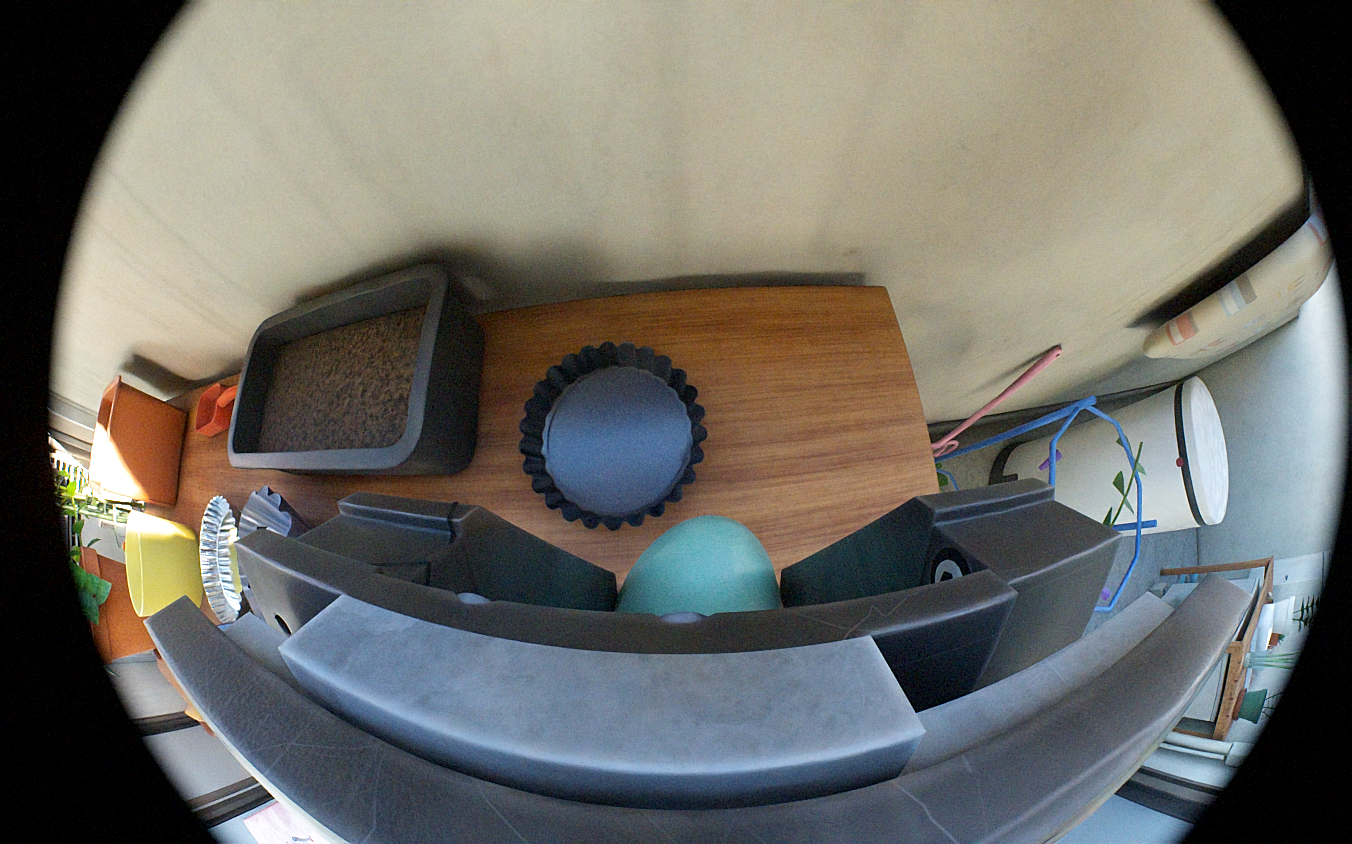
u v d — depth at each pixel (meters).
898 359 0.227
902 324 0.340
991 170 0.150
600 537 0.187
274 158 0.077
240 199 0.081
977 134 0.129
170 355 0.137
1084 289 0.264
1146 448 0.437
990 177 0.155
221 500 0.146
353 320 0.176
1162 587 0.728
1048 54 0.072
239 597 0.137
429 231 0.164
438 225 0.162
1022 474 0.860
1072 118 0.098
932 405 0.708
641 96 0.120
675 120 0.133
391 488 0.186
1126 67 0.053
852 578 0.062
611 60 0.102
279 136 0.070
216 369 0.200
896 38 0.090
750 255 0.231
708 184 0.171
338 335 0.174
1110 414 0.606
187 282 0.094
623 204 0.178
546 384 0.195
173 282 0.084
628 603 0.103
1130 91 0.064
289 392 0.160
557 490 0.190
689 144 0.147
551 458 0.198
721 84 0.117
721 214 0.193
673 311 0.230
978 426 1.022
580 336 0.222
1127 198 0.134
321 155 0.092
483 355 0.216
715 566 0.098
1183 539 0.866
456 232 0.171
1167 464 0.373
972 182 0.161
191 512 0.148
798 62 0.107
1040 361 0.454
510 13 0.074
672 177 0.165
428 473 0.182
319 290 0.173
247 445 0.137
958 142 0.136
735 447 0.205
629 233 0.200
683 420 0.207
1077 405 0.223
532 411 0.193
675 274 0.243
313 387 0.162
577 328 0.224
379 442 0.155
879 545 0.053
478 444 0.199
